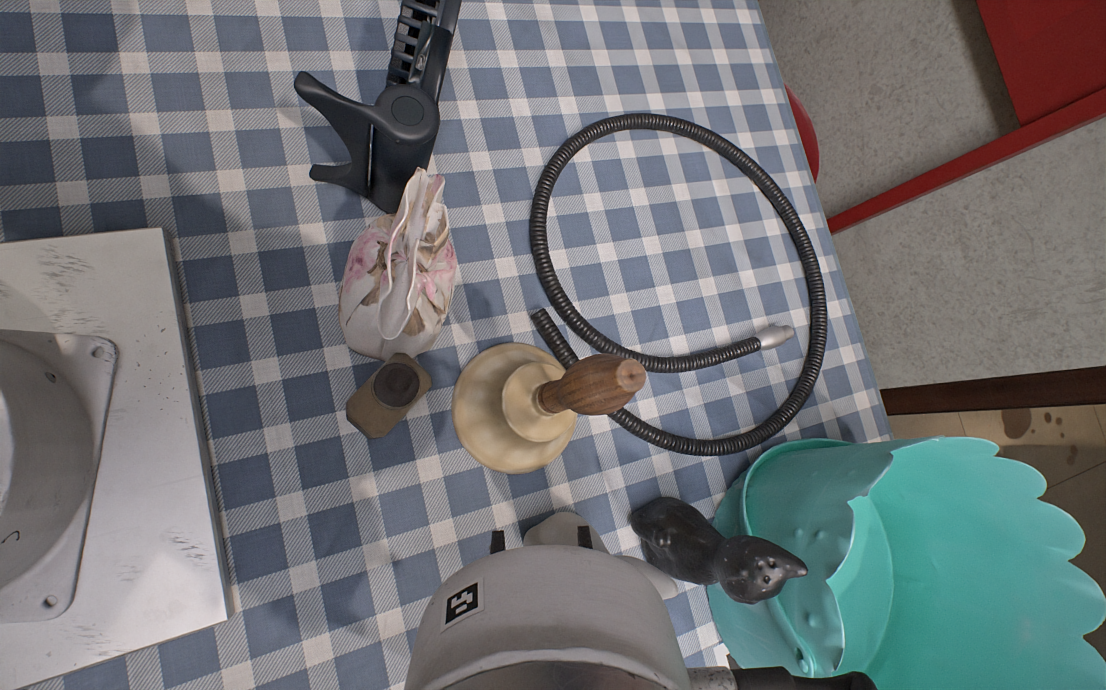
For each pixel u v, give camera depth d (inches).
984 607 14.49
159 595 10.59
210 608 10.81
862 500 16.90
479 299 14.29
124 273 11.41
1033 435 66.58
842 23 33.45
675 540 13.00
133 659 10.70
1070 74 23.21
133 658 10.71
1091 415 70.73
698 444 15.03
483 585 6.02
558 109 16.13
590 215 15.81
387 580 12.38
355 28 14.59
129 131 12.41
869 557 16.53
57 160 11.86
